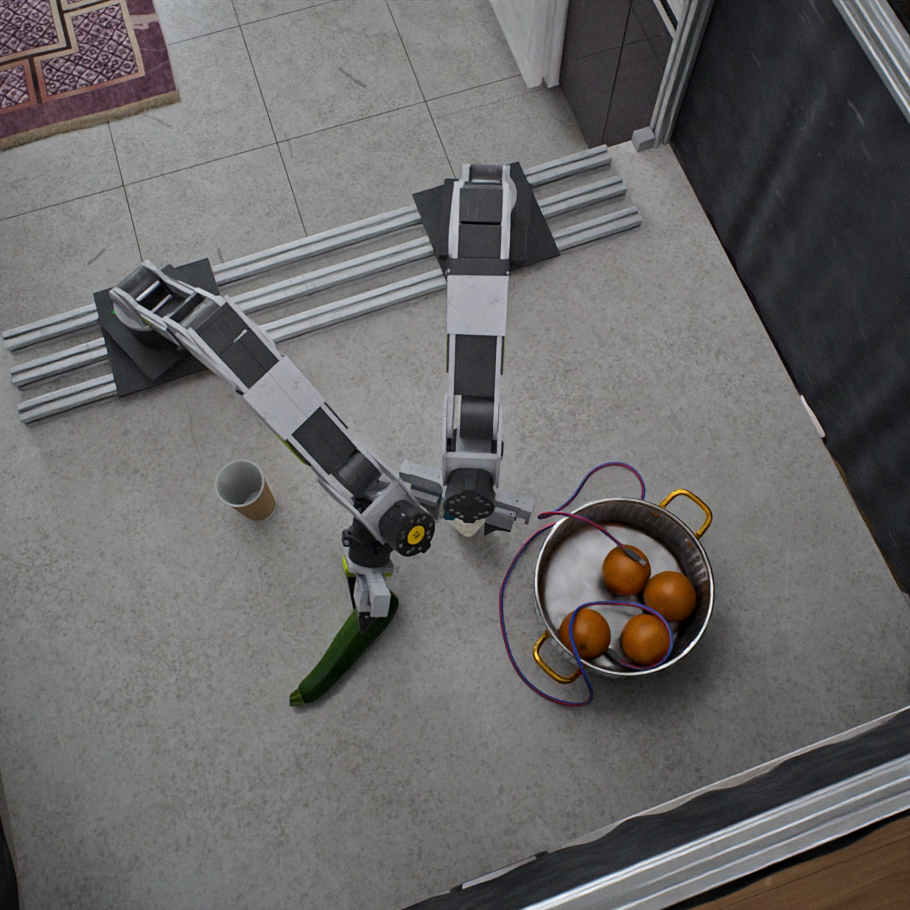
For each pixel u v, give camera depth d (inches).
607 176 60.01
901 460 46.61
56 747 48.58
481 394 42.22
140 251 98.48
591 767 47.97
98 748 48.55
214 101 104.90
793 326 53.27
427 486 48.49
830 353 50.13
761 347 55.84
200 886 46.30
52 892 46.28
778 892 77.30
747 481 53.03
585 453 53.70
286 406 41.64
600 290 57.24
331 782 47.86
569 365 55.57
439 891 46.10
